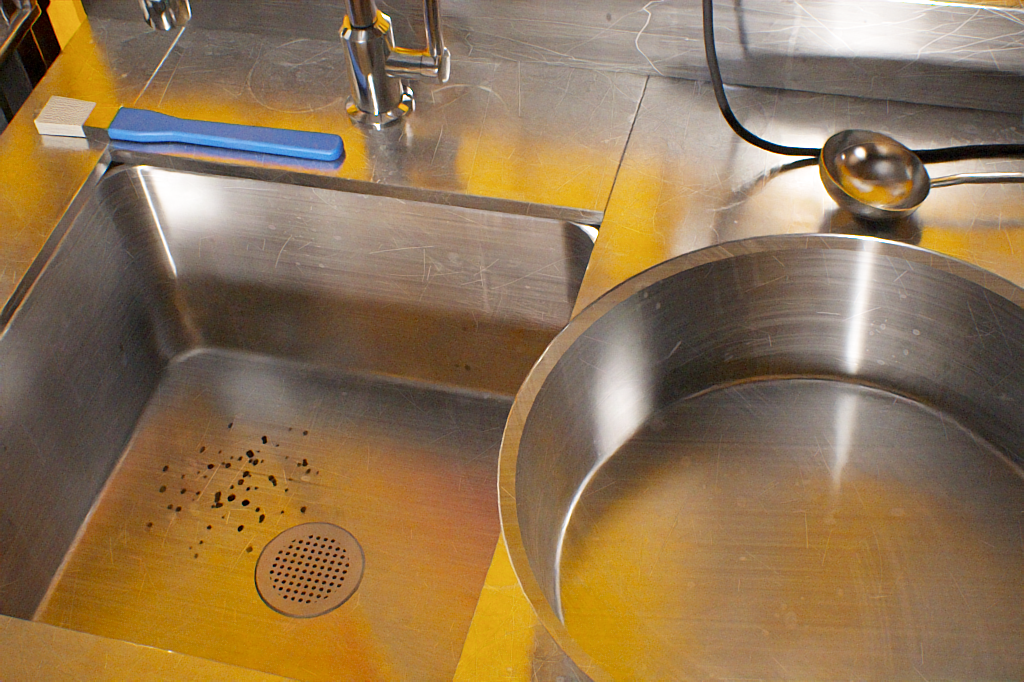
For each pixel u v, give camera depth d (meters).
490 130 1.096
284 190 1.104
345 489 1.170
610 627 0.815
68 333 1.109
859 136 1.013
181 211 1.155
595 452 0.879
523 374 1.190
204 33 1.206
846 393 0.905
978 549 0.825
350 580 1.113
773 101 1.088
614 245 1.007
